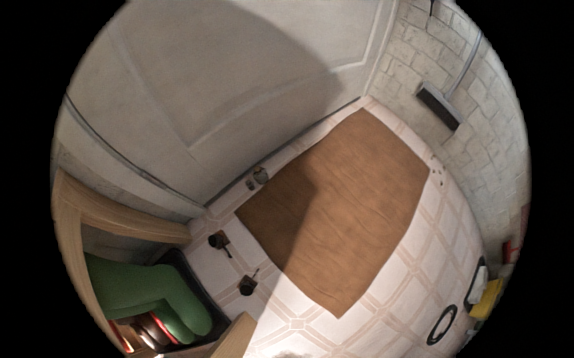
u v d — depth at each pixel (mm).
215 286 368
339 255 415
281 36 213
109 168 120
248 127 371
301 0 145
